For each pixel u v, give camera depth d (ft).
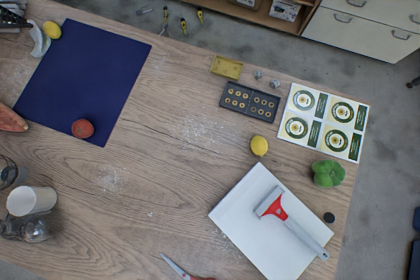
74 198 2.195
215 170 2.247
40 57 2.554
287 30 5.604
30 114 2.388
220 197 2.187
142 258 2.067
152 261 2.061
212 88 2.451
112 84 2.461
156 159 2.277
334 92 2.429
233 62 2.504
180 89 2.451
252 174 2.101
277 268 1.917
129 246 2.091
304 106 2.369
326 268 2.037
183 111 2.392
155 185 2.217
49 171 2.257
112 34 2.606
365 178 5.042
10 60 2.548
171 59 2.536
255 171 2.107
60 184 2.226
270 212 1.978
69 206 2.178
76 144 2.318
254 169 2.111
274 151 2.286
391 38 4.784
